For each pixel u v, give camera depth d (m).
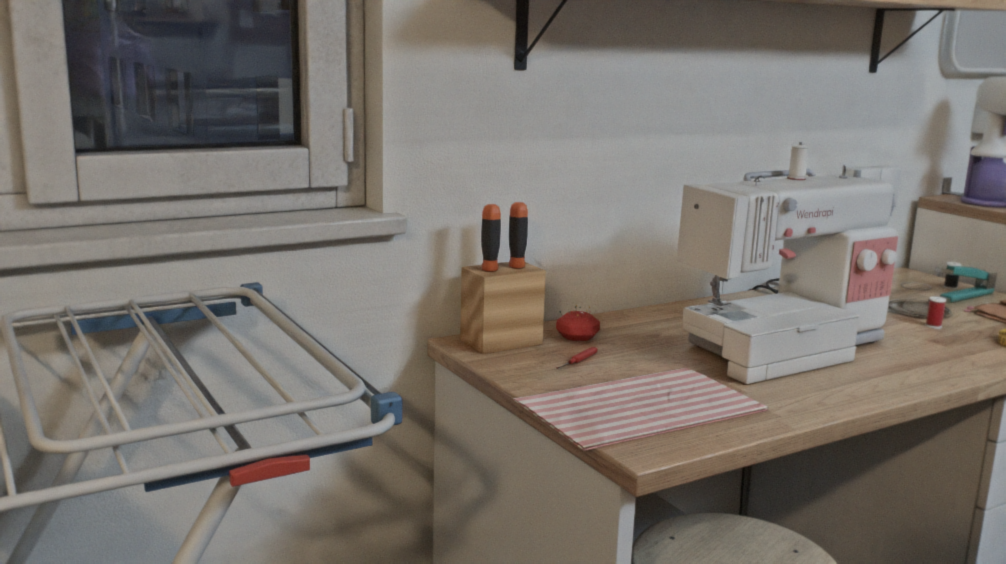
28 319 1.193
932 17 1.832
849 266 1.503
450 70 1.469
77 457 1.218
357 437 0.881
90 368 1.295
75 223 1.302
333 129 1.439
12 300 1.225
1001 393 1.457
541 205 1.617
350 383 0.960
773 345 1.390
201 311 1.287
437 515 1.606
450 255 1.547
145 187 1.318
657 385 1.357
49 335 1.258
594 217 1.681
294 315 1.431
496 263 1.484
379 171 1.462
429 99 1.462
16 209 1.261
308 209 1.472
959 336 1.647
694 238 1.440
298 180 1.429
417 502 1.629
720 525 1.543
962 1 1.754
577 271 1.690
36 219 1.276
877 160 2.041
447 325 1.576
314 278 1.434
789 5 1.803
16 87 1.214
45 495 0.748
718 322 1.423
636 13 1.625
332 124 1.436
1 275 1.211
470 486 1.486
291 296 1.421
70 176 1.265
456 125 1.497
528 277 1.488
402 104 1.441
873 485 1.766
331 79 1.419
